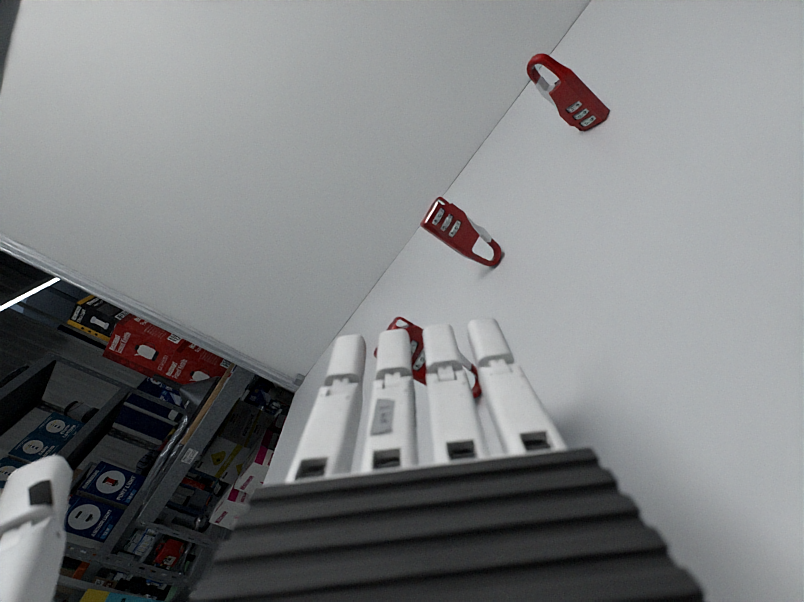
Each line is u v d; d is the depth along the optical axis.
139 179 0.631
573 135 0.354
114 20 0.531
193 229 0.674
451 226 0.321
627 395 0.167
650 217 0.214
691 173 0.206
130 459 6.786
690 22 0.289
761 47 0.212
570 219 0.282
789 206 0.152
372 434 0.108
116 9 0.526
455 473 0.076
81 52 0.547
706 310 0.158
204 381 1.149
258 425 1.512
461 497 0.069
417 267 0.556
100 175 0.625
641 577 0.051
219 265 0.708
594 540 0.057
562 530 0.062
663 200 0.212
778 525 0.107
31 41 0.538
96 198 0.642
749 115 0.194
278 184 0.645
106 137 0.599
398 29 0.551
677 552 0.123
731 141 0.194
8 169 0.615
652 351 0.168
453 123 0.613
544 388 0.211
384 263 0.721
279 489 0.078
